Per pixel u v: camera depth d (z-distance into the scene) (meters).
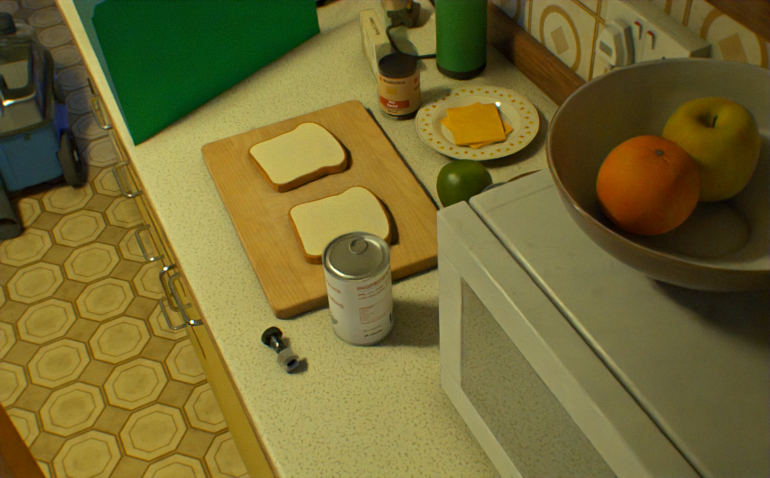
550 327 0.682
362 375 0.993
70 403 2.101
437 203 1.182
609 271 0.716
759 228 0.715
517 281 0.717
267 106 1.356
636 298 0.695
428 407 0.958
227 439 2.005
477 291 0.758
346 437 0.938
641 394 0.633
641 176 0.664
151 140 1.314
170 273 1.817
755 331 0.665
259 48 1.405
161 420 2.052
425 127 1.269
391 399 0.968
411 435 0.935
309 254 1.083
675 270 0.612
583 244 0.739
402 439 0.932
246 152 1.249
